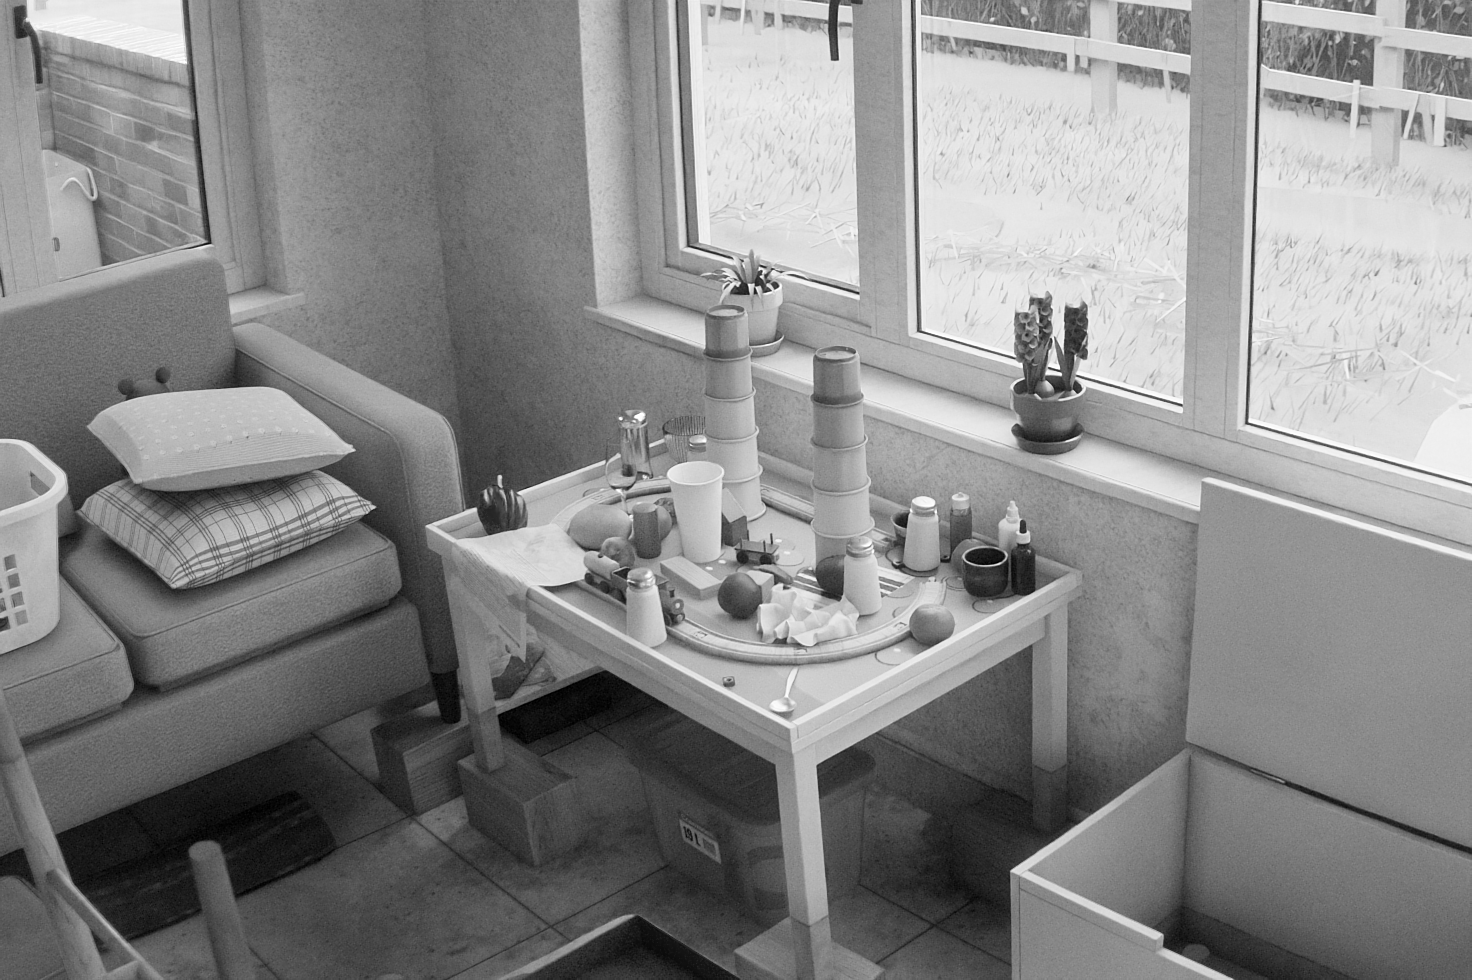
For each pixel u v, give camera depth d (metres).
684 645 2.408
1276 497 2.329
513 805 2.764
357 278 3.533
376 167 3.523
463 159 3.550
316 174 3.407
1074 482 2.597
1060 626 2.612
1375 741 2.277
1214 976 2.009
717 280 3.271
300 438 2.612
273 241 3.401
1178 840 2.500
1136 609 2.591
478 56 3.428
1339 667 2.294
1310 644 2.318
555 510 2.836
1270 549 2.333
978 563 2.598
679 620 2.439
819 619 2.459
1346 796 2.325
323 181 3.424
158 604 2.470
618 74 3.266
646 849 2.864
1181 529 2.499
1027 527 2.700
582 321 3.378
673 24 3.212
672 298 3.354
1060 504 2.643
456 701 2.966
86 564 2.592
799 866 2.256
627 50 3.272
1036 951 2.204
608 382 3.365
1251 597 2.369
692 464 2.689
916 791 3.012
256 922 2.544
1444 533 2.346
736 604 2.465
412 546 2.800
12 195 2.953
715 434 2.775
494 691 3.068
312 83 3.359
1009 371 2.811
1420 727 2.226
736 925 2.669
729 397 2.756
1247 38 2.378
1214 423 2.565
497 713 3.031
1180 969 2.037
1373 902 2.309
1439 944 2.248
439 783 2.939
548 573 2.586
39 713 2.238
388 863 2.757
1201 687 2.457
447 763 2.949
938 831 2.951
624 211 3.341
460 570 2.652
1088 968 2.146
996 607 2.536
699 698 2.282
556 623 2.491
